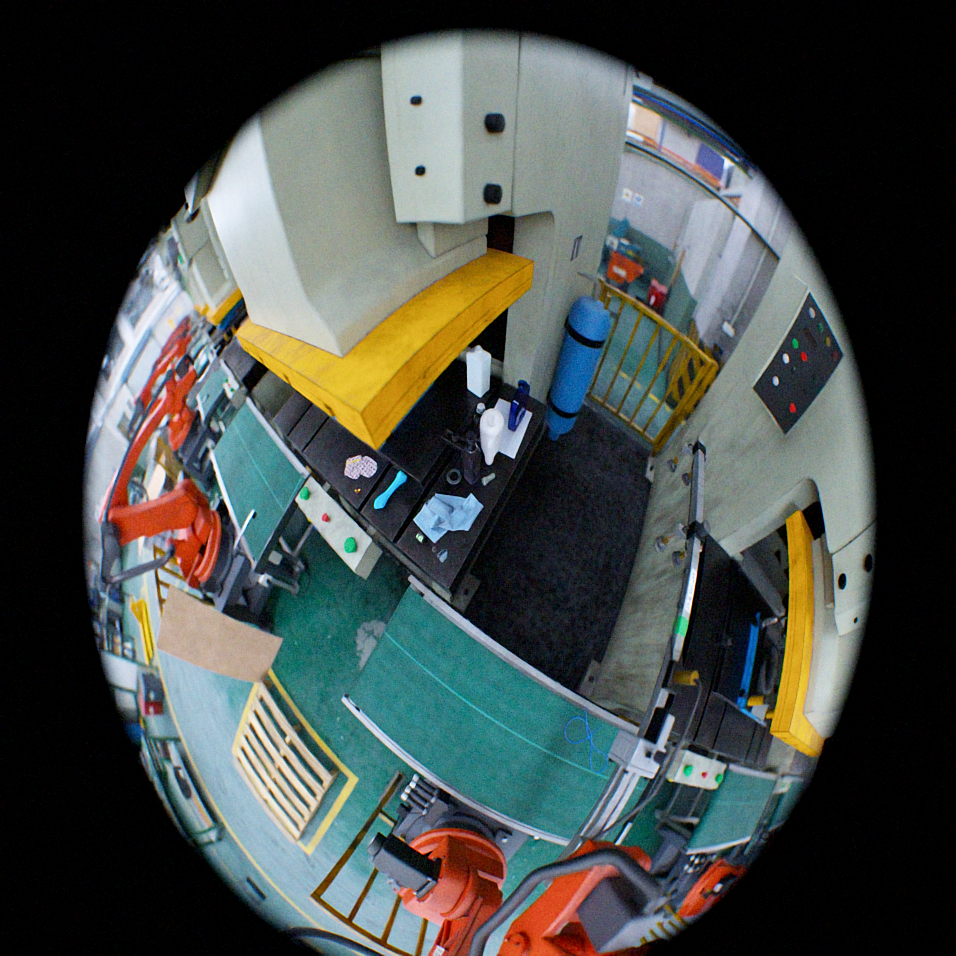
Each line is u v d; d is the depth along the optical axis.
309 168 0.138
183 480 0.839
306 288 0.303
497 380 1.163
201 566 0.940
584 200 0.565
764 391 0.449
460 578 0.946
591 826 0.247
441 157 0.189
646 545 1.819
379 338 0.430
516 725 0.867
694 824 0.801
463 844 0.582
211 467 2.072
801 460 0.353
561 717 0.872
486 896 0.333
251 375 1.407
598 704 1.532
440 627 1.008
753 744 0.449
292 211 0.177
